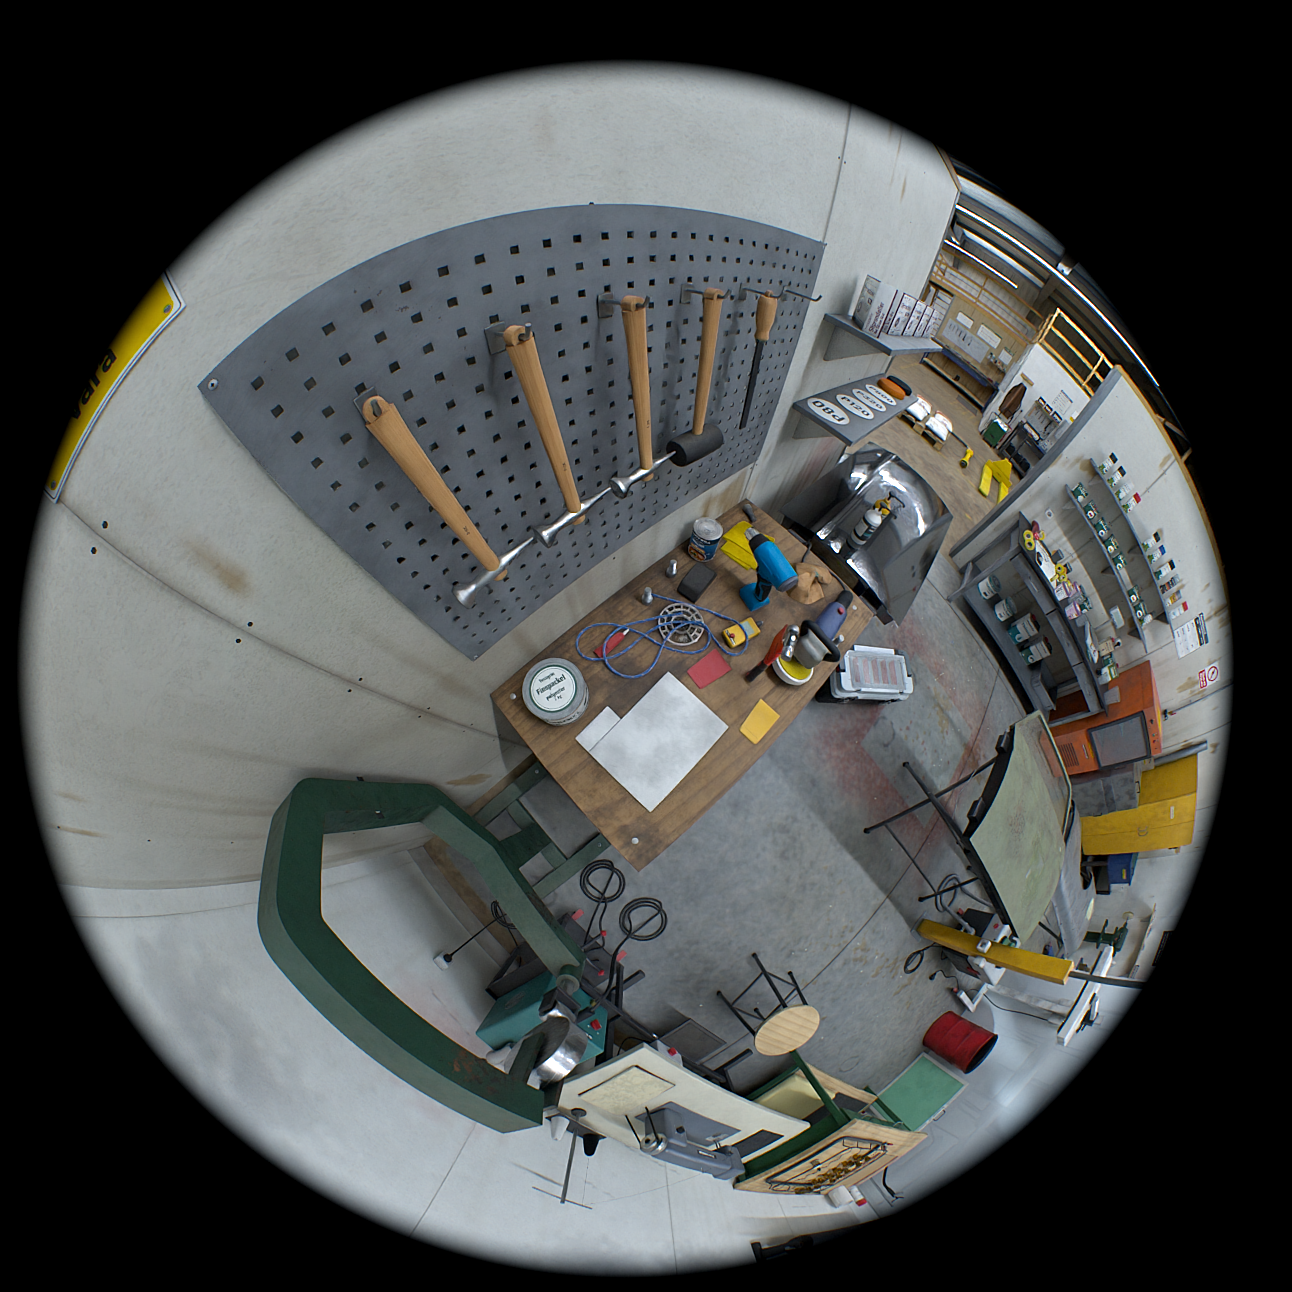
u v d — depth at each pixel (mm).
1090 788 1016
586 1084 622
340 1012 199
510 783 1703
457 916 1348
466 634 630
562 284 220
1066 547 1022
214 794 303
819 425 766
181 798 227
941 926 1148
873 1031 1066
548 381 334
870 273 353
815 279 339
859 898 1445
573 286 228
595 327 296
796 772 1698
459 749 1043
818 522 1087
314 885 322
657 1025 1255
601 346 328
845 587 1021
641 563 986
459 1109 184
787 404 765
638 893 1527
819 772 1692
